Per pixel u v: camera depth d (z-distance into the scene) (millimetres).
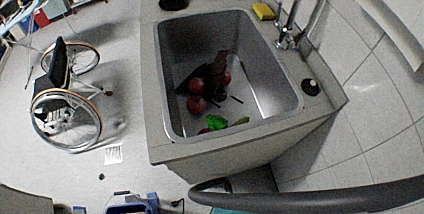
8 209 465
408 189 104
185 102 811
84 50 1893
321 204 172
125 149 1324
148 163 1275
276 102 650
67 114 1168
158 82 543
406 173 243
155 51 609
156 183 1201
